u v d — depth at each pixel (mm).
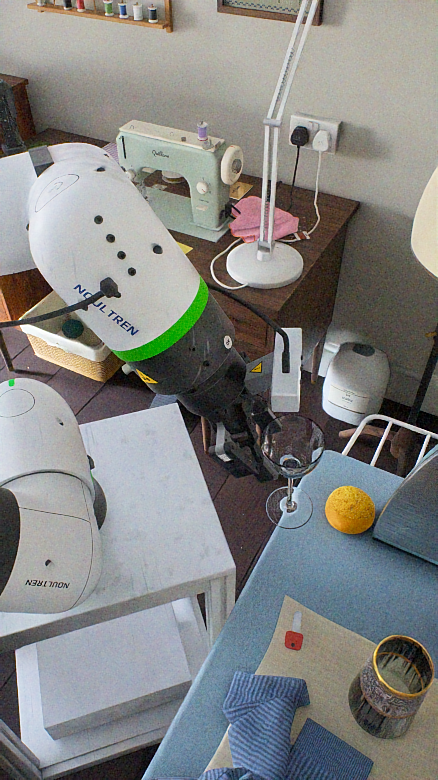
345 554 838
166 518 907
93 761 1307
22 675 1433
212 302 519
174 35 1744
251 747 653
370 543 850
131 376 2346
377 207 1789
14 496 610
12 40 2031
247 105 1776
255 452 602
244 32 1642
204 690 714
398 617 775
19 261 553
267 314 1436
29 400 738
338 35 1533
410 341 2051
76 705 1282
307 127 1696
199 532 890
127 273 445
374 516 861
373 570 821
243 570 1768
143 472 968
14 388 750
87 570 631
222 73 1749
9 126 1596
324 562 830
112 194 431
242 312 1515
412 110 1565
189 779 640
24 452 678
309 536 859
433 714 694
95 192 425
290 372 539
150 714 1361
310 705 701
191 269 496
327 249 1624
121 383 2319
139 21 1709
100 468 974
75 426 765
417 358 2084
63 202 420
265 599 793
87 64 1950
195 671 1426
